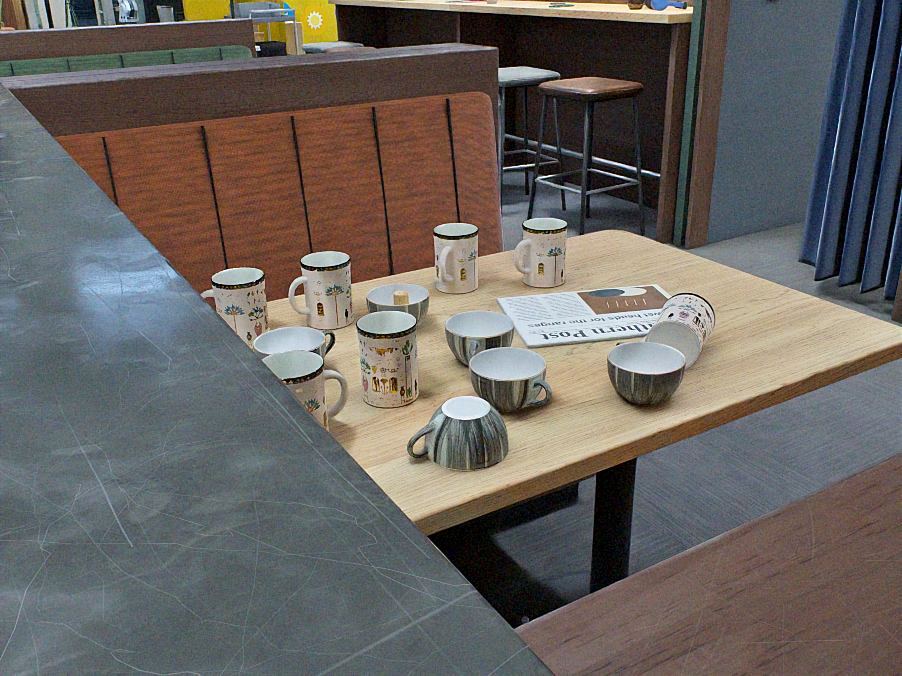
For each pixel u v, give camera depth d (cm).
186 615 17.5
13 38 319.4
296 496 21.4
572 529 208.2
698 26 371.3
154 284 36.1
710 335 130.7
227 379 27.6
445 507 91.3
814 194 349.3
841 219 335.5
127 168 174.6
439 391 115.8
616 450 102.1
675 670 25.0
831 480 224.8
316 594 18.0
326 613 17.5
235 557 19.2
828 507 32.2
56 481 22.3
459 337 119.2
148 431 24.6
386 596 17.9
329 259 139.0
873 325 132.7
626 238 177.2
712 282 152.0
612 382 111.0
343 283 134.3
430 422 98.8
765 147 410.3
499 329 126.6
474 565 196.7
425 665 16.1
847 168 326.7
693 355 117.7
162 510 20.9
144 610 17.7
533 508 214.8
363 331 108.1
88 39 332.2
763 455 236.8
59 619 17.5
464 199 215.4
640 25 450.1
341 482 21.9
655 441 105.3
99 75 174.9
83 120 169.3
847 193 331.9
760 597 27.7
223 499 21.3
